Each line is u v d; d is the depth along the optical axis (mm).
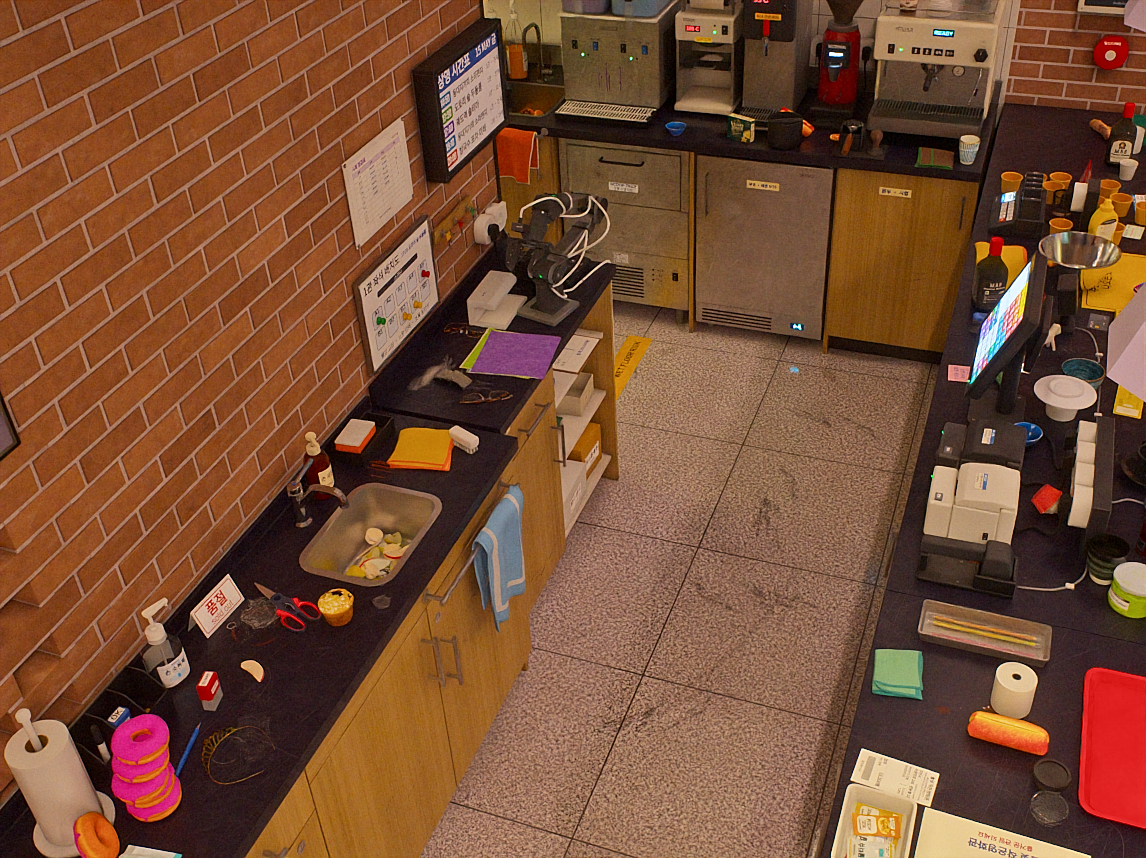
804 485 4418
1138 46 4612
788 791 3353
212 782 2363
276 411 2945
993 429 2937
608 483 4481
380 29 3097
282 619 2704
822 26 4994
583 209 3771
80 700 2451
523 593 3291
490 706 3444
